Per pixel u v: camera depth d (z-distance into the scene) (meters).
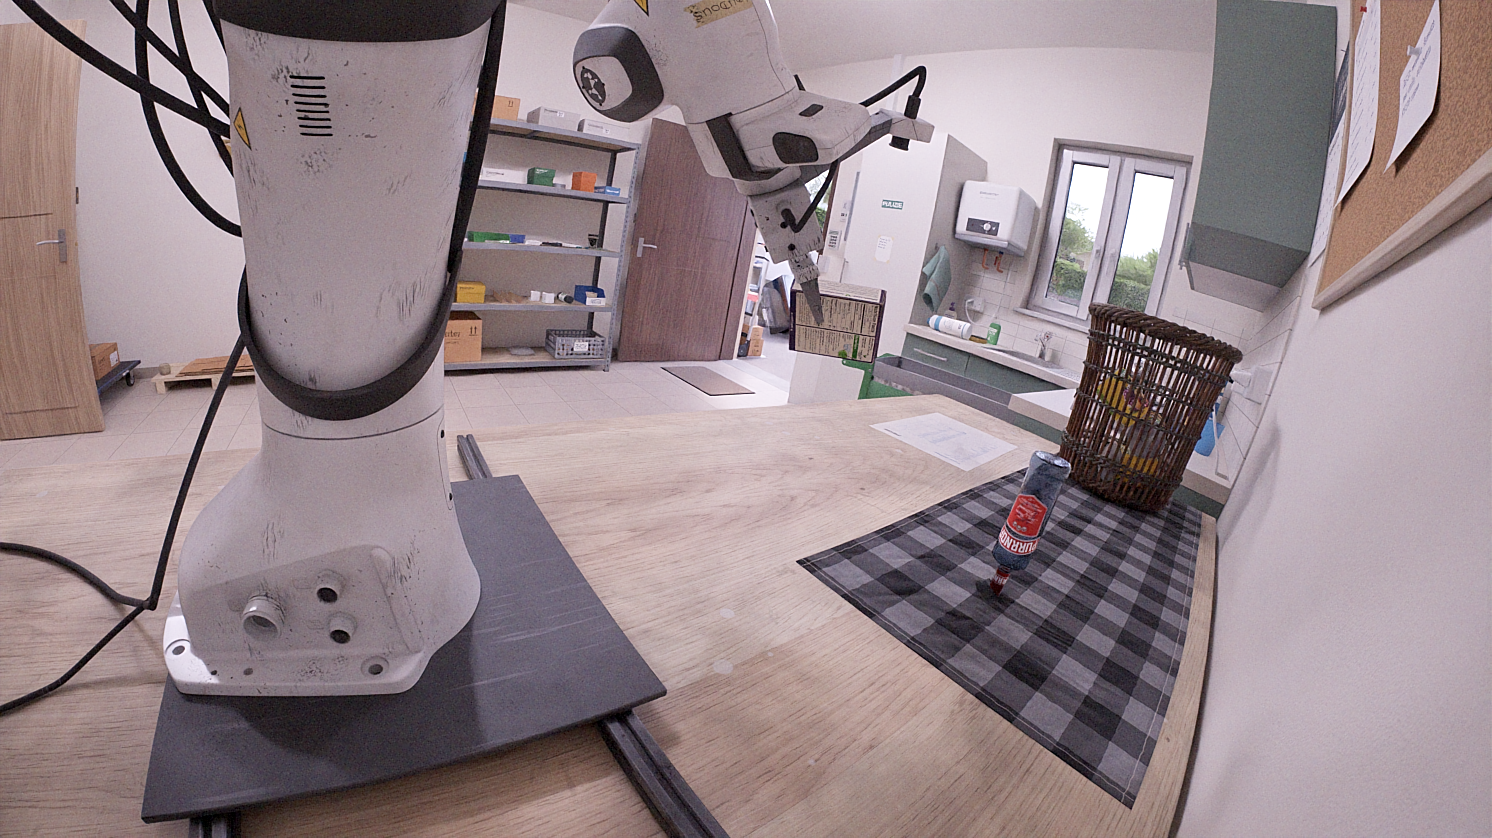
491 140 3.124
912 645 0.375
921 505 0.636
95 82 1.305
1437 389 0.126
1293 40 0.503
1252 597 0.351
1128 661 0.360
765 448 0.737
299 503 0.200
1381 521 0.156
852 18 2.523
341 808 0.168
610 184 3.794
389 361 0.209
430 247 0.208
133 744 0.137
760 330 5.337
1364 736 0.093
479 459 0.510
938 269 2.514
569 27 3.046
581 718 0.243
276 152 0.128
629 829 0.206
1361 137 0.288
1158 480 0.682
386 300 0.196
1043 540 0.582
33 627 0.149
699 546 0.474
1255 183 0.666
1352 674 0.125
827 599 0.424
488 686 0.247
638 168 3.883
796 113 0.303
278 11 0.084
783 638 0.370
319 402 0.182
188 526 0.304
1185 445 0.659
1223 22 0.613
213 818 0.121
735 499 0.575
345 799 0.173
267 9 0.082
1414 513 0.123
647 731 0.249
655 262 4.126
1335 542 0.211
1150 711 0.298
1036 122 2.304
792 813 0.227
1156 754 0.256
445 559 0.273
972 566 0.503
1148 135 1.824
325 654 0.219
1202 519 0.742
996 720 0.300
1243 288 1.134
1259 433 0.701
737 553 0.473
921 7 2.170
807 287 0.408
